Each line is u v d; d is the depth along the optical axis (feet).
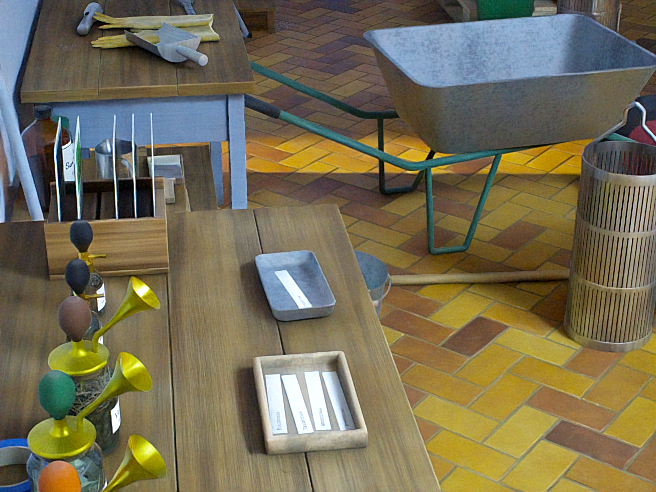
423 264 12.499
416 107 12.279
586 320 10.922
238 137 9.386
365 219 13.483
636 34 20.029
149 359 5.599
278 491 4.724
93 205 6.519
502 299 11.832
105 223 6.189
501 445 9.657
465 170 14.761
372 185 14.343
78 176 6.258
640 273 10.599
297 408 5.191
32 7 10.821
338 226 6.899
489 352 10.938
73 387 4.235
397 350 10.963
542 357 10.865
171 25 9.857
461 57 13.635
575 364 10.758
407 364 10.747
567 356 10.881
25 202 8.205
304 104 16.891
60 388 4.185
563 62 13.949
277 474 4.821
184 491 4.722
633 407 10.150
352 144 11.791
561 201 13.943
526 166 14.897
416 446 4.995
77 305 4.675
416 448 4.982
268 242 6.709
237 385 5.404
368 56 18.897
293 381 5.383
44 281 6.285
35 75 9.218
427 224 12.510
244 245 6.674
